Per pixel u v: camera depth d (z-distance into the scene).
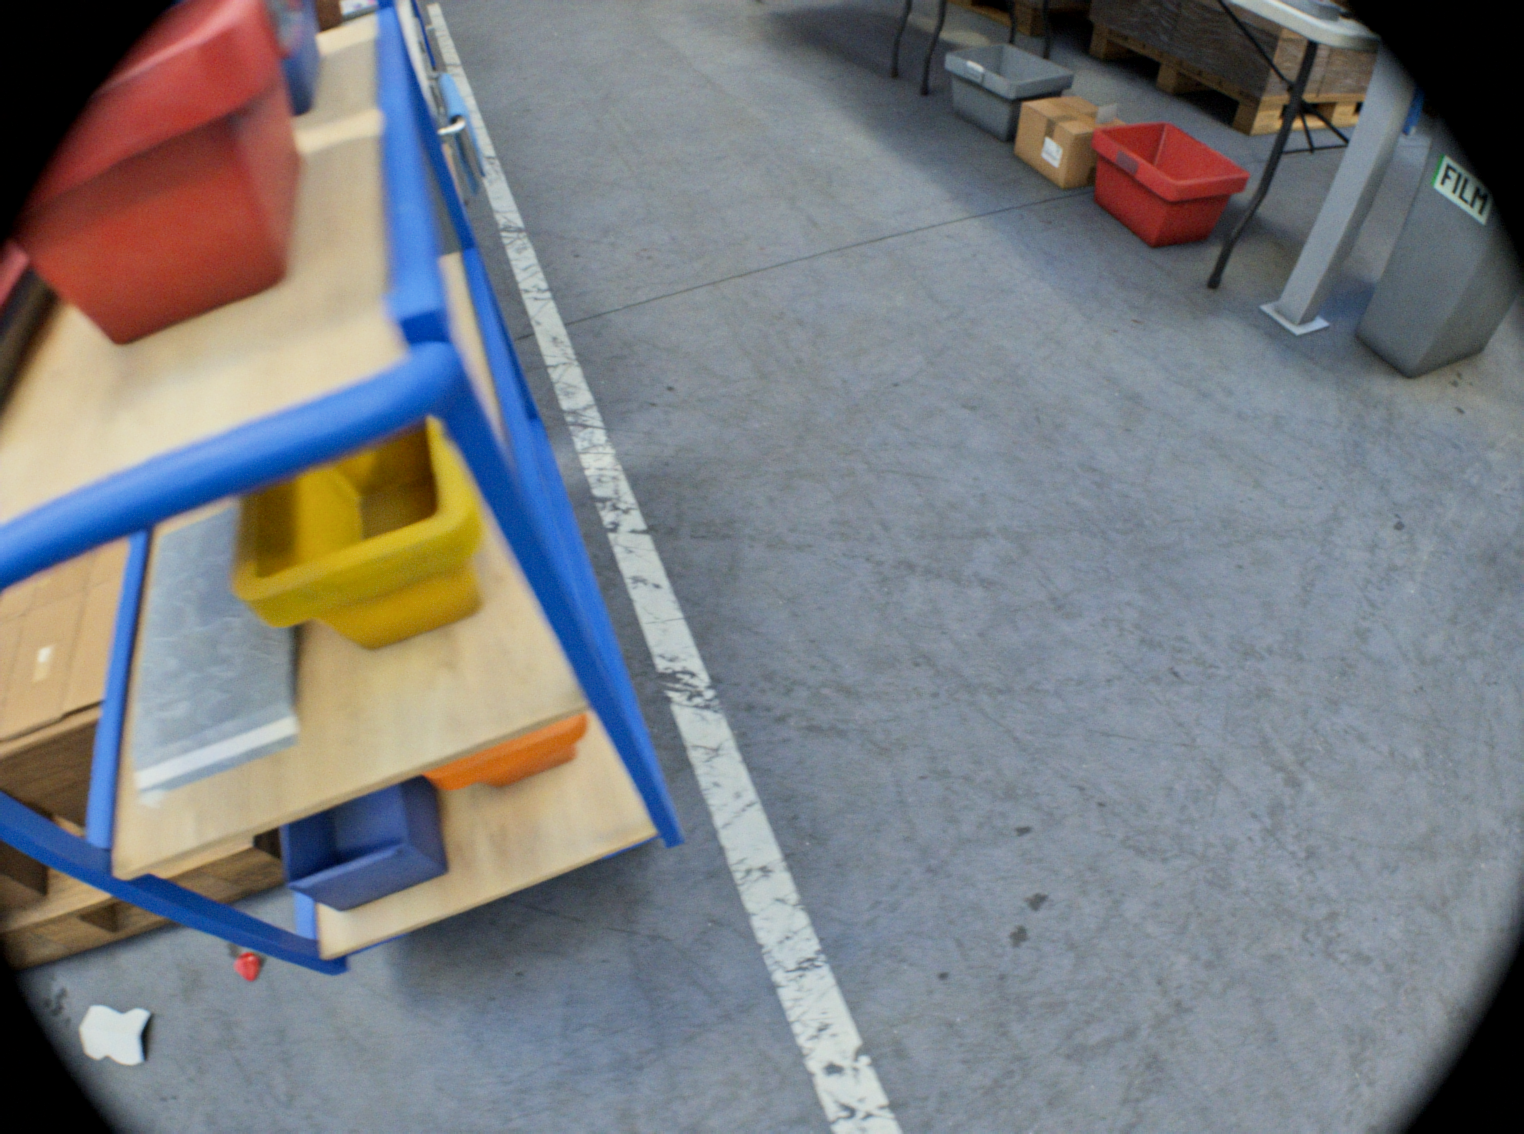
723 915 1.039
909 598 1.344
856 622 1.320
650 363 1.806
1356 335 1.742
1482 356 1.701
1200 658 1.232
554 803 0.944
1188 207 1.912
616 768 0.968
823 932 1.018
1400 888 0.975
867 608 1.336
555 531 0.735
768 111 2.738
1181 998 0.928
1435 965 0.901
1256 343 1.739
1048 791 1.116
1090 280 1.924
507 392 0.873
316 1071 0.930
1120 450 1.536
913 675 1.249
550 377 1.799
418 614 0.655
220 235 0.368
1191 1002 0.923
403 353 0.355
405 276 0.378
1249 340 1.747
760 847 1.093
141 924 1.033
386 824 0.929
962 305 1.877
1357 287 1.887
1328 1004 0.898
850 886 1.052
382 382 0.251
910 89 2.819
